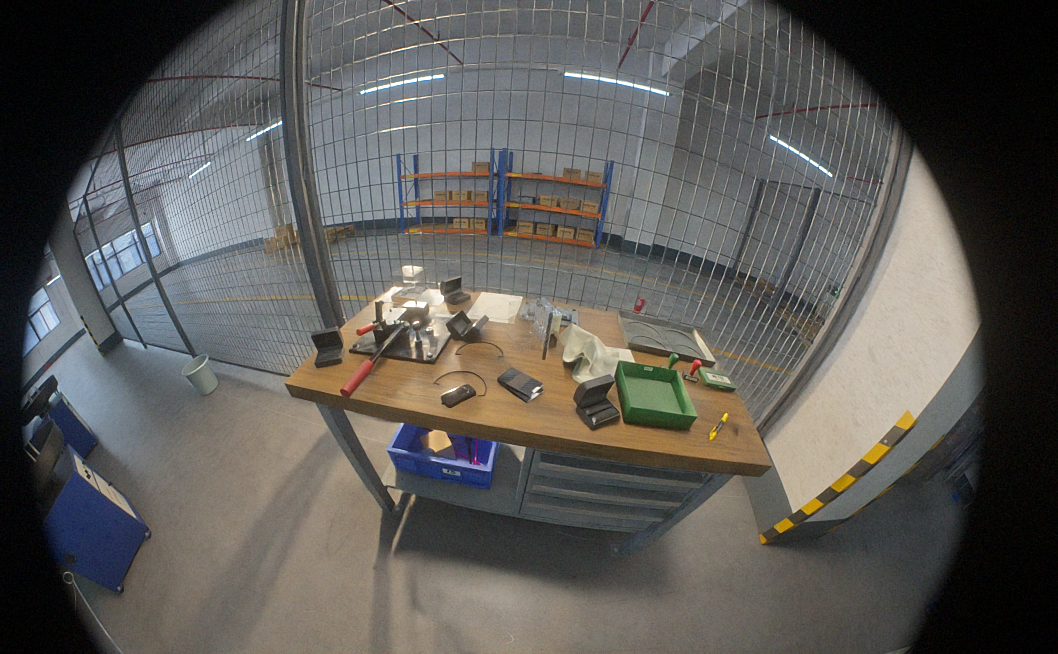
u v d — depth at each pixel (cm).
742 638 67.7
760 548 98.2
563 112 371.1
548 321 61.9
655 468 60.8
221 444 126.8
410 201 496.0
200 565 73.4
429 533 109.6
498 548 106.9
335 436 76.8
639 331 83.7
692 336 85.7
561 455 63.2
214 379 160.4
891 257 35.8
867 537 82.0
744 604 79.3
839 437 68.0
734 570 92.6
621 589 93.3
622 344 77.0
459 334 72.0
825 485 70.7
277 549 92.0
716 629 74.0
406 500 120.0
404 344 68.9
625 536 111.0
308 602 78.9
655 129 329.5
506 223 543.7
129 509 64.4
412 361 65.5
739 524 110.1
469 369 64.5
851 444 60.8
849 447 61.6
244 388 165.4
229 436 132.2
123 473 87.7
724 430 53.8
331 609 79.2
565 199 447.7
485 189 512.4
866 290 52.5
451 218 568.9
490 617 85.7
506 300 93.2
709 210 431.0
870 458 49.7
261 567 83.8
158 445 113.8
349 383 52.3
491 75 331.5
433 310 83.2
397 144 452.2
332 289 109.6
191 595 61.1
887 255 37.5
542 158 447.5
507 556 104.5
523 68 167.0
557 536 111.6
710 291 395.2
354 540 102.7
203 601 62.0
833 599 64.2
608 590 93.4
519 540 109.9
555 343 72.0
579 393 53.0
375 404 55.3
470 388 58.0
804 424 90.8
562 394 59.8
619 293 320.1
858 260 48.6
